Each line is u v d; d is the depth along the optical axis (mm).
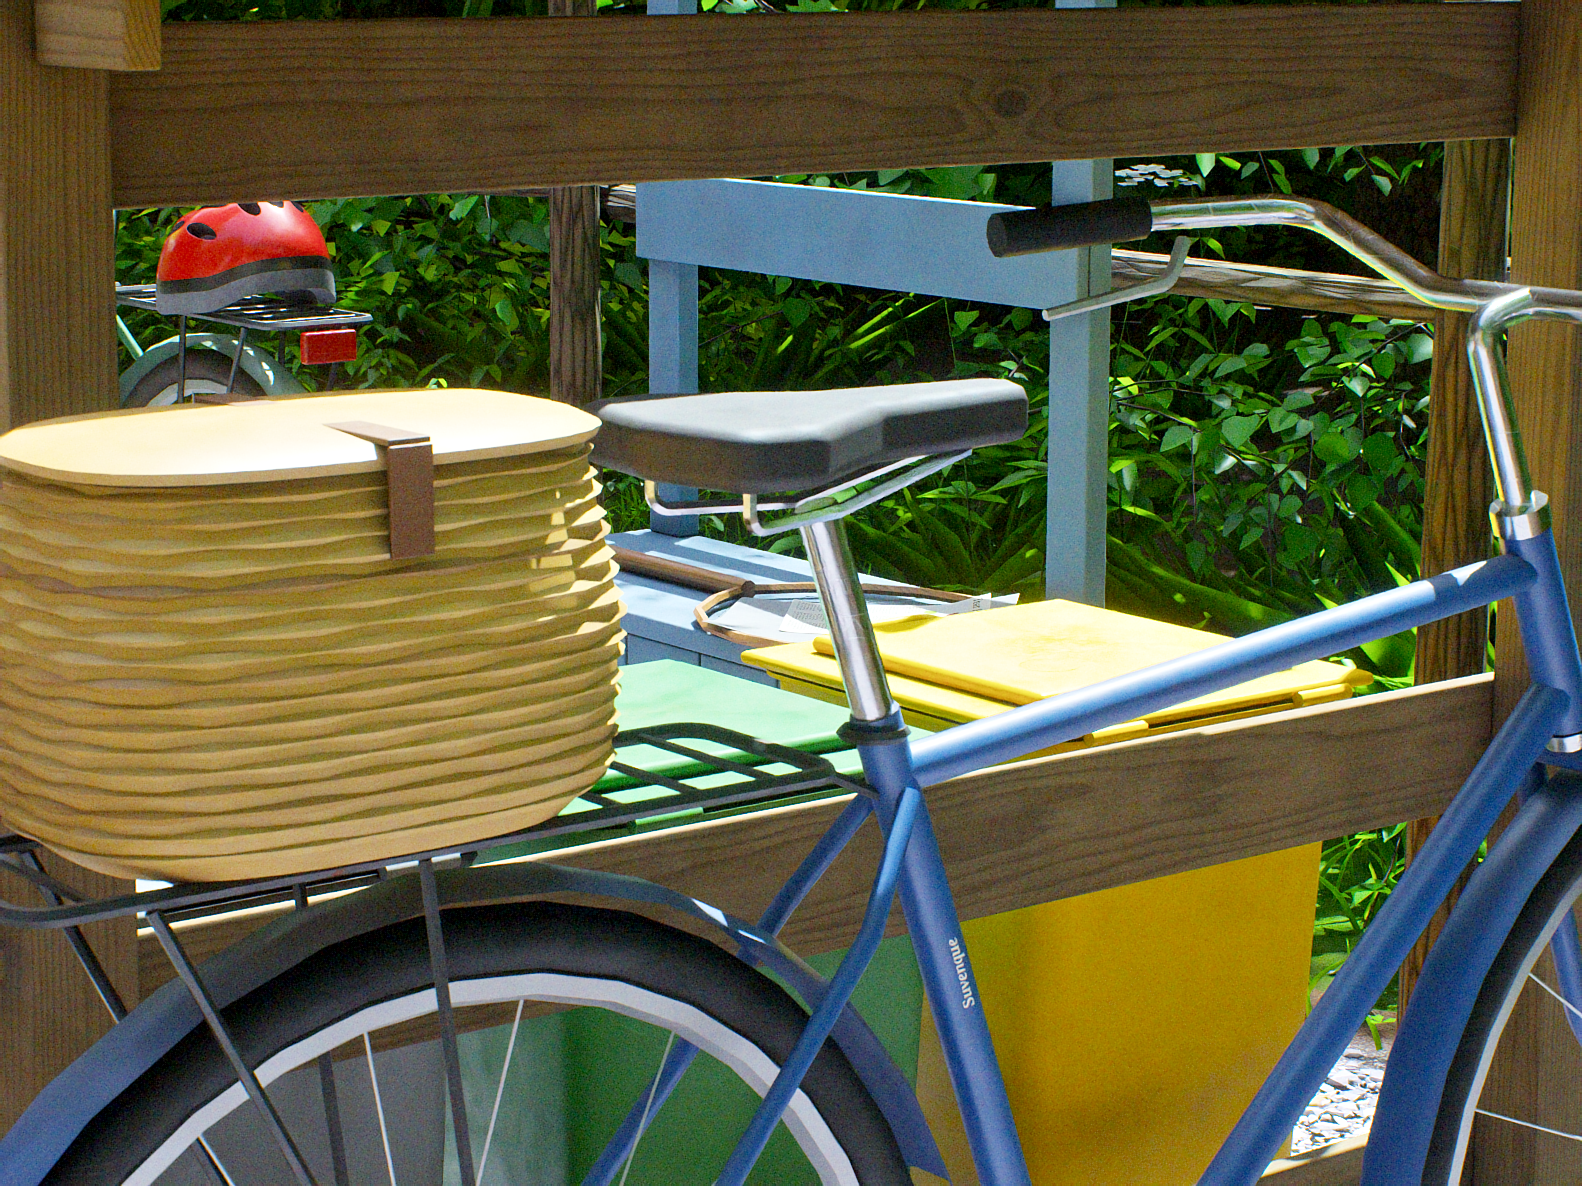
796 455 1804
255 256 4020
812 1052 1916
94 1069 1693
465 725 1679
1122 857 2667
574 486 1727
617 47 2269
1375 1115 2329
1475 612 3183
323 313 4102
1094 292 3458
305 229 4052
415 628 1653
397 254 8972
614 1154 1962
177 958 1636
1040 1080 2881
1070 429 3500
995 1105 2058
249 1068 1670
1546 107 2789
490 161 2222
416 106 2182
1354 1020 2244
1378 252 2355
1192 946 2944
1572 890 2372
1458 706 2883
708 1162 2656
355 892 1791
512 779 1705
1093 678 2900
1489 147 3108
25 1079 2053
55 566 1611
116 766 1604
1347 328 5115
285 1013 1740
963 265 3575
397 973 1777
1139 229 2383
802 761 1896
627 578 3809
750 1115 2673
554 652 1710
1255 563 5113
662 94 2296
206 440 1633
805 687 3040
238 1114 2383
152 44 1865
